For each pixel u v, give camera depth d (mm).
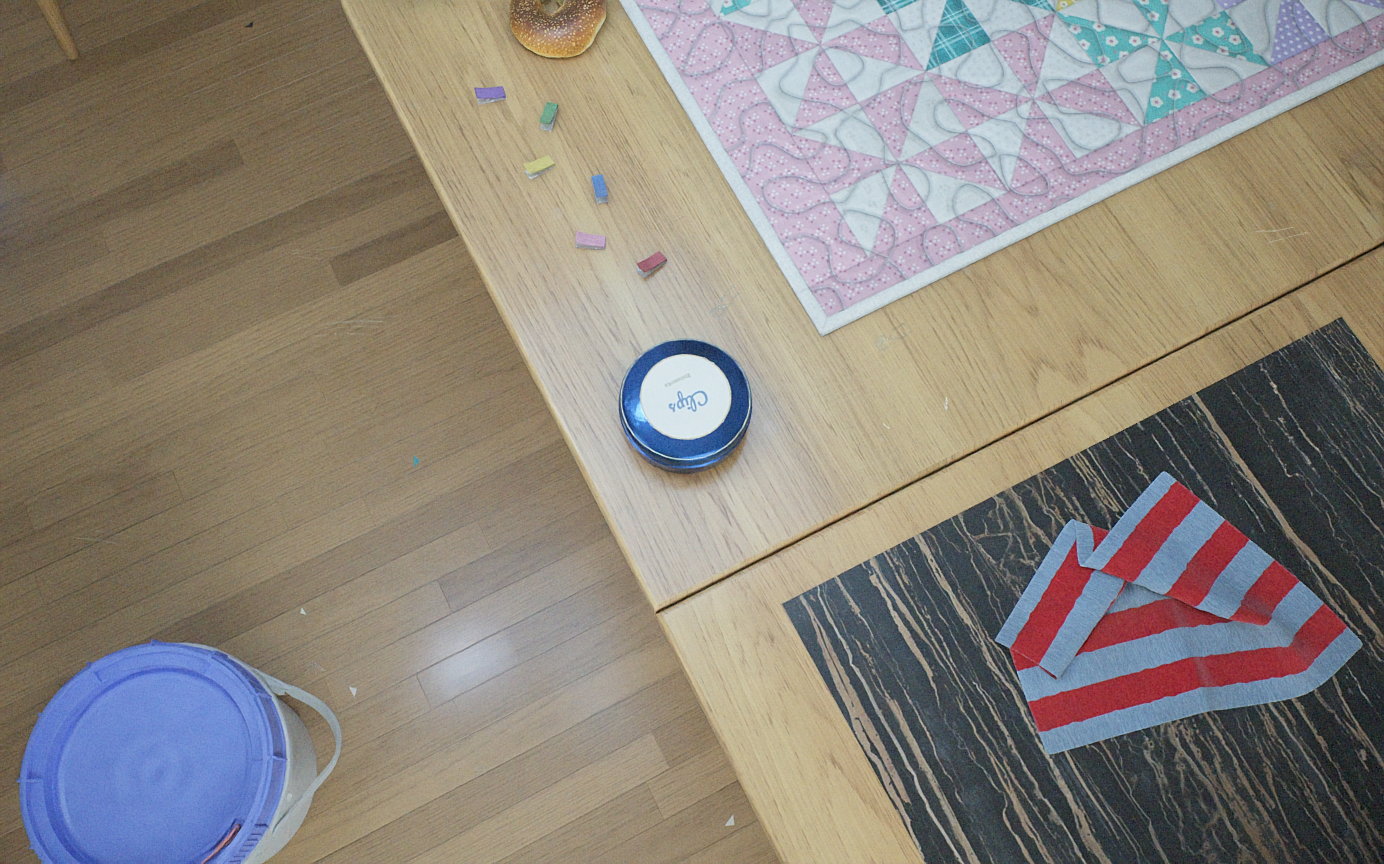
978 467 960
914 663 908
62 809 1381
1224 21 1092
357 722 1645
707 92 1076
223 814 1379
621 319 1008
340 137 1956
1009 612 920
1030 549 936
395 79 1090
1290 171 1045
